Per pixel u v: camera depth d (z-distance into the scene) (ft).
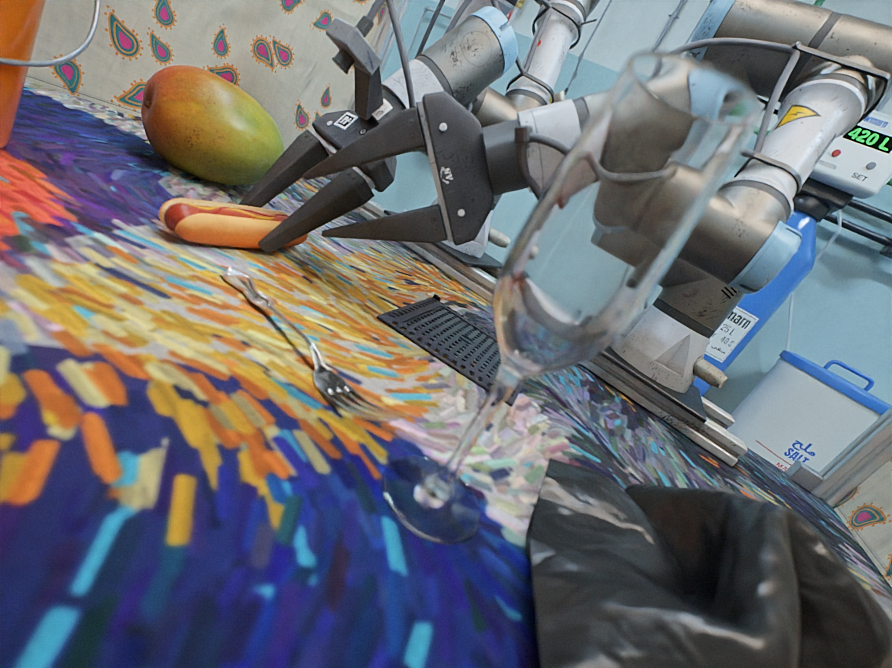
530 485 0.929
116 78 1.909
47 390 0.573
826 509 1.852
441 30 6.983
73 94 1.830
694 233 1.179
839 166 3.976
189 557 0.479
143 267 0.941
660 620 0.536
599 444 1.293
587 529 0.793
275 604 0.479
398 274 1.825
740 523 0.707
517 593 0.655
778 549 0.633
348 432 0.796
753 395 4.788
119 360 0.678
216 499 0.554
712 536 0.792
